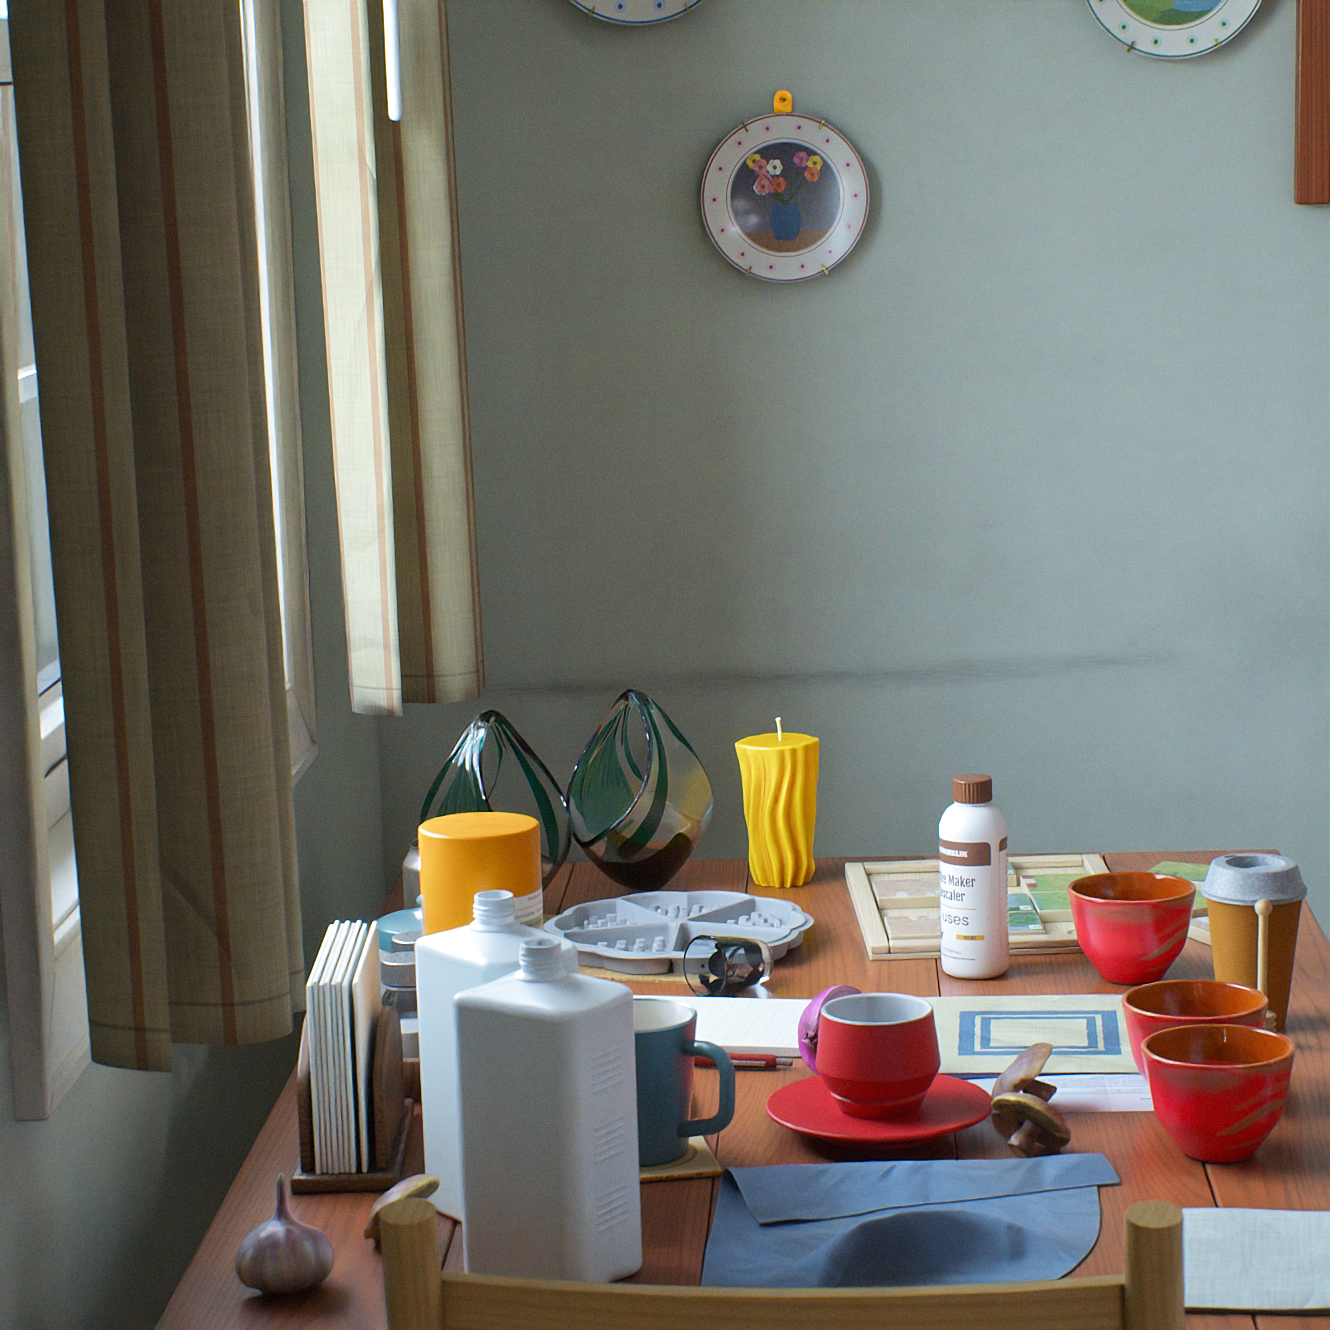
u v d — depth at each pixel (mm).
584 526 3562
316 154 2918
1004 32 3453
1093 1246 2108
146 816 1915
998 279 3496
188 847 1965
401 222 2949
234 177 1919
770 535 3554
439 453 2982
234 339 1925
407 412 2978
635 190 3499
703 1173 2259
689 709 3590
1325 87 3422
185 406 1919
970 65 3460
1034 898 2906
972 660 3566
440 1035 2174
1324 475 3514
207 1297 2069
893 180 3484
